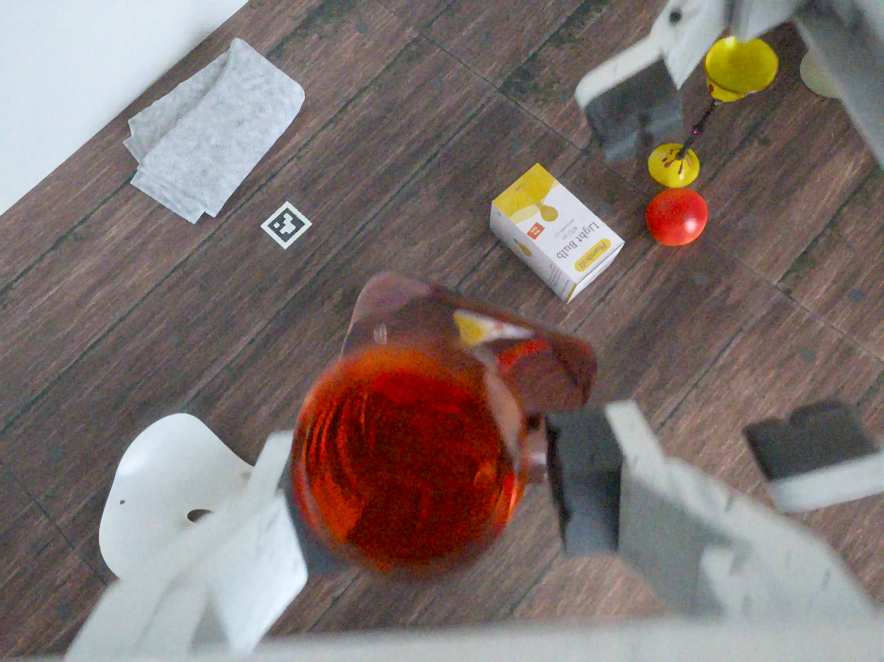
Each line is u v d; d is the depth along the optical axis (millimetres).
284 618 519
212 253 617
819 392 544
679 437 541
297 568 90
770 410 543
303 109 658
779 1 117
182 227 627
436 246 605
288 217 623
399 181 627
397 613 515
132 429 572
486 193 618
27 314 610
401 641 52
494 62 660
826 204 593
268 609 85
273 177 637
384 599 518
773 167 607
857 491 98
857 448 98
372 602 518
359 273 602
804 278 574
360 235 613
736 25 124
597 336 570
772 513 519
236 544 78
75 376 589
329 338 585
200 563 73
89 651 63
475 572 520
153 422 572
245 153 620
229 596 78
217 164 616
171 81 677
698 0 113
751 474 529
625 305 577
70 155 716
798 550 64
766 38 647
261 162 643
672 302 575
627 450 84
